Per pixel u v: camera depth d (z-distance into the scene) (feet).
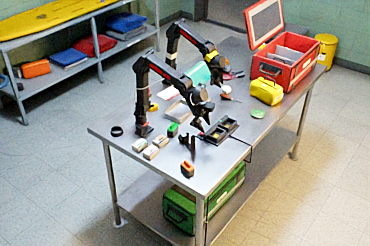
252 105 7.413
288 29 14.624
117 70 14.053
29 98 12.566
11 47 10.012
